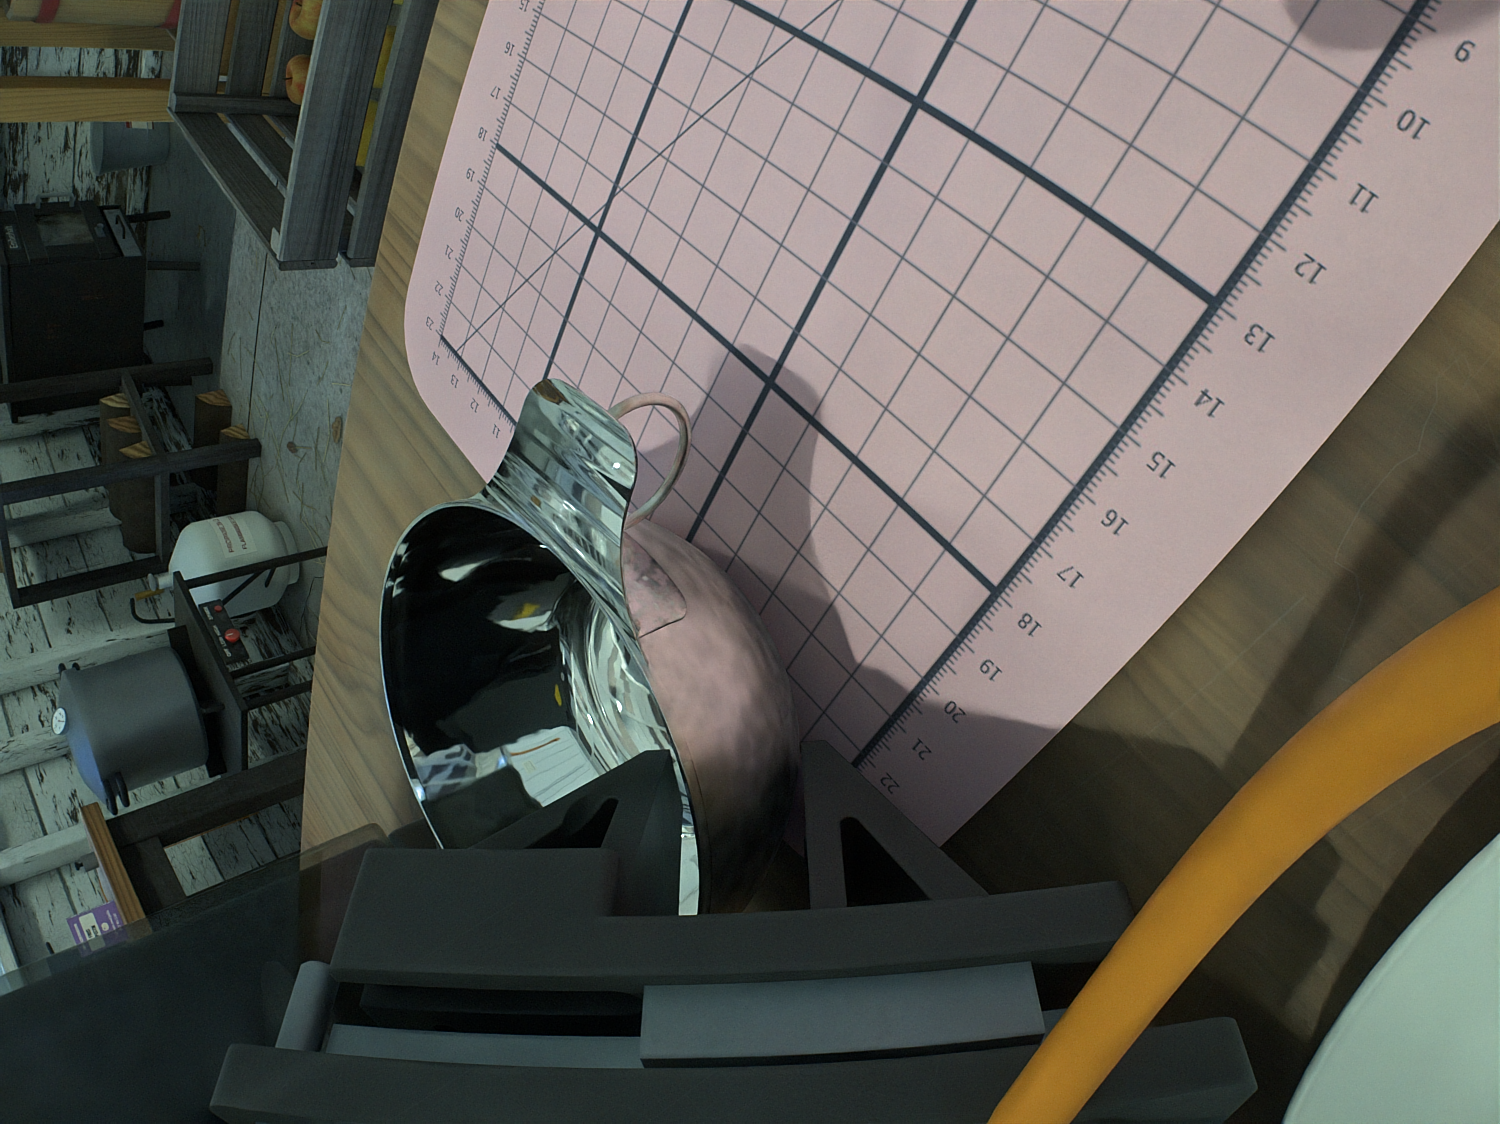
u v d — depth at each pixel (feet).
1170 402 0.340
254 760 8.032
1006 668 0.418
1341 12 0.258
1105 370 0.355
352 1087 0.249
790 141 0.431
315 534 7.962
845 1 0.390
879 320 0.422
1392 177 0.264
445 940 0.293
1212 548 0.341
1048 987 0.292
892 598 0.454
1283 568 0.330
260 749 8.149
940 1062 0.247
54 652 7.473
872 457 0.443
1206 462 0.335
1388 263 0.272
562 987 0.287
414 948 0.291
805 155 0.427
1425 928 0.256
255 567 7.159
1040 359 0.373
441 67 0.628
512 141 0.575
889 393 0.428
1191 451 0.339
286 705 8.658
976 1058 0.246
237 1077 0.251
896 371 0.423
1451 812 0.298
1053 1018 0.277
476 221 0.620
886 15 0.379
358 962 0.287
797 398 0.466
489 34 0.569
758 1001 0.277
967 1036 0.260
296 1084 0.250
